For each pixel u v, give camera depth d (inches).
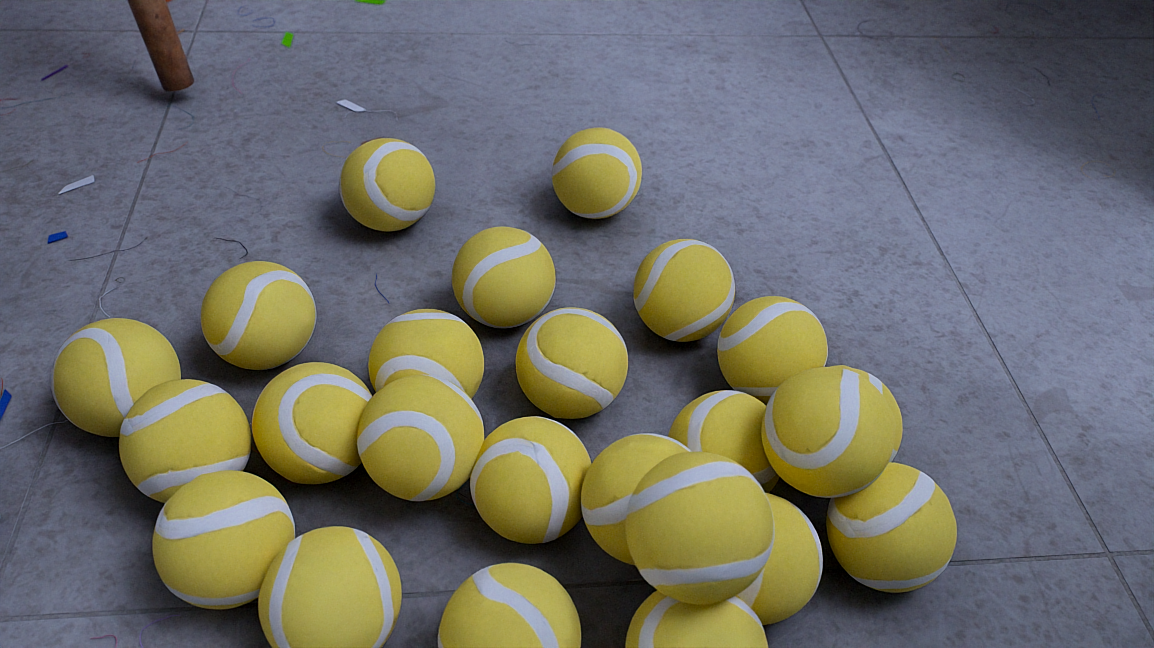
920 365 26.13
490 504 20.15
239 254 27.59
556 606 17.76
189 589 18.44
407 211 27.37
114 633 19.39
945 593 21.21
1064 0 42.68
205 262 27.27
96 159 30.31
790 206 30.80
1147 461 24.23
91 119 31.81
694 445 21.02
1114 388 25.96
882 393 21.81
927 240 30.00
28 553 20.53
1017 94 36.65
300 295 23.56
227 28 36.50
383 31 37.06
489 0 39.37
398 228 27.94
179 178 29.89
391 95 33.93
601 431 23.83
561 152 28.48
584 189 27.99
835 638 20.28
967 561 21.85
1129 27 41.20
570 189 28.19
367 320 26.04
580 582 20.85
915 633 20.48
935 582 21.39
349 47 36.07
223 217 28.70
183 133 31.57
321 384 20.98
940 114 35.29
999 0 42.28
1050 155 33.81
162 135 31.42
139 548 20.77
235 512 18.55
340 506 21.83
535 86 34.94
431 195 27.93
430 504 22.02
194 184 29.72
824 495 19.84
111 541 20.85
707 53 37.40
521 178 30.97
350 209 27.52
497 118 33.32
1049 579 21.62
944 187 32.06
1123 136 34.99
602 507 19.24
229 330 22.81
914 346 26.63
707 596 16.88
